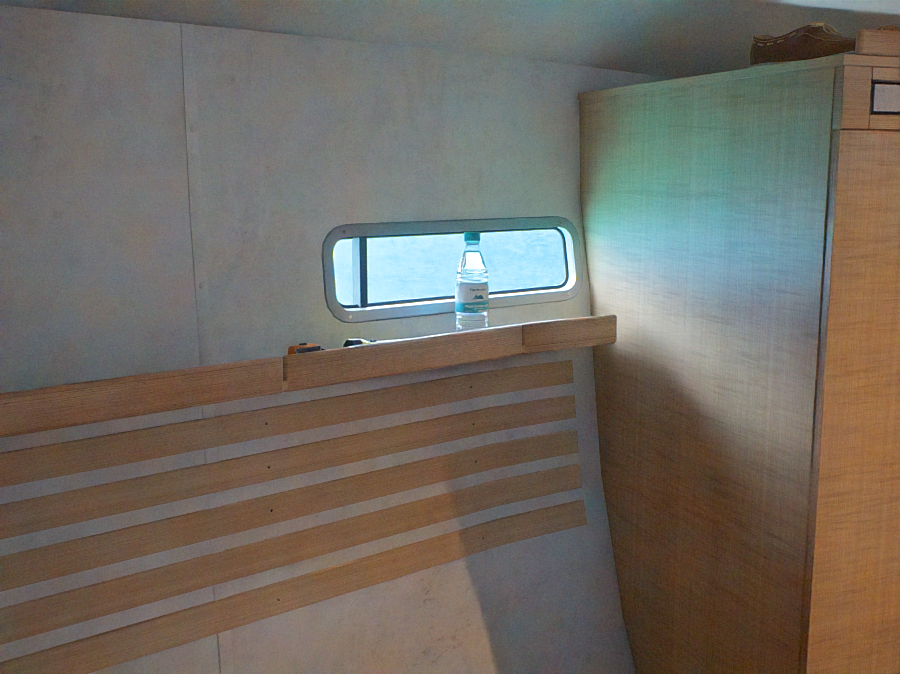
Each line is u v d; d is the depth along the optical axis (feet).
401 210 6.454
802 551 5.363
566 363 7.181
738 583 5.892
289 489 5.842
